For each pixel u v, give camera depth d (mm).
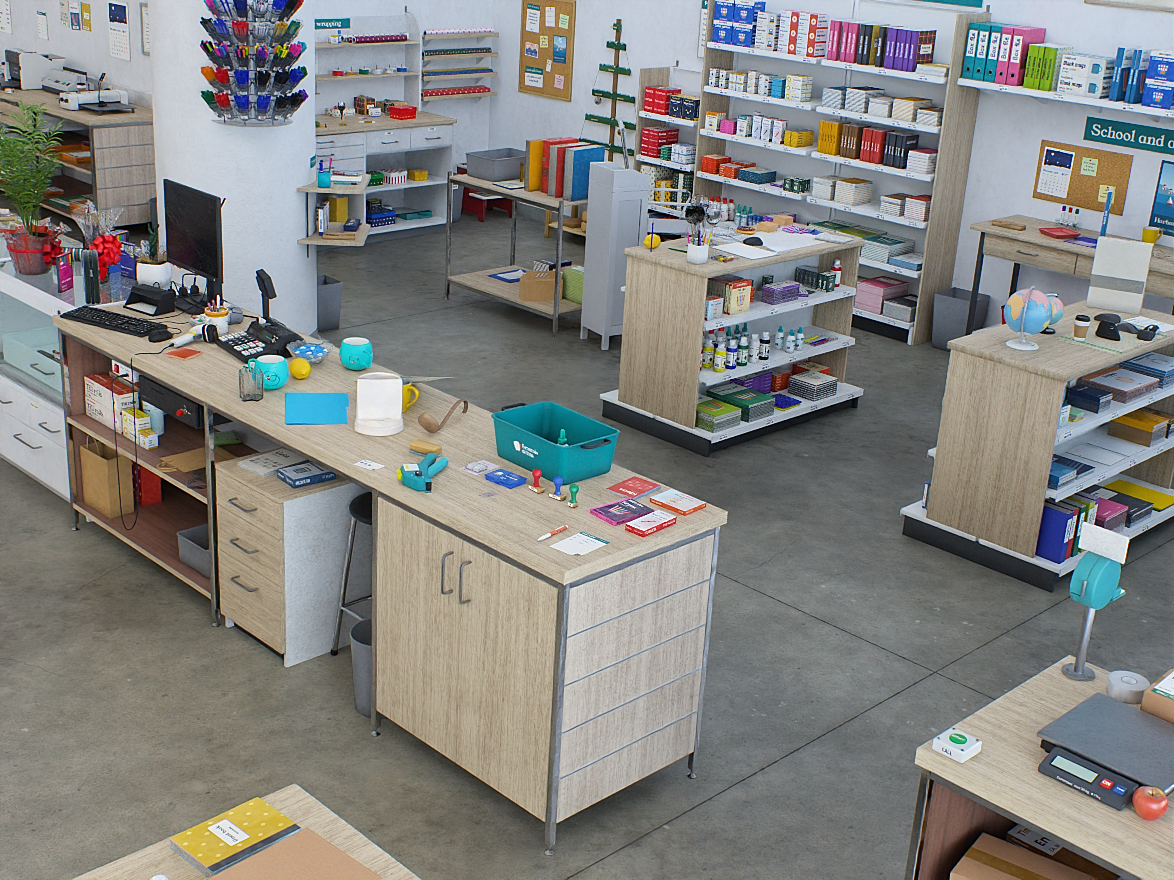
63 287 6431
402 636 4811
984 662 5789
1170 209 8740
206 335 5861
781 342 8117
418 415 5249
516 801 4559
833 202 9973
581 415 4930
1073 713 3480
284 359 5403
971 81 9152
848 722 5316
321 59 11434
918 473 7631
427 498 4568
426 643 4722
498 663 4475
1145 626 6155
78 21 11980
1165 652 5950
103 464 6200
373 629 4920
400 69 11823
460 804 4721
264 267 8488
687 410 7702
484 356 9049
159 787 4716
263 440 6121
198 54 8018
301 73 8012
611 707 4502
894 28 9377
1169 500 7128
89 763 4818
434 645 4693
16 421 6797
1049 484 6358
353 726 5111
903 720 5350
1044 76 8840
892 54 9427
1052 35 9029
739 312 7733
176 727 5043
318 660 5517
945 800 3507
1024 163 9339
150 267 6545
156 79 8240
